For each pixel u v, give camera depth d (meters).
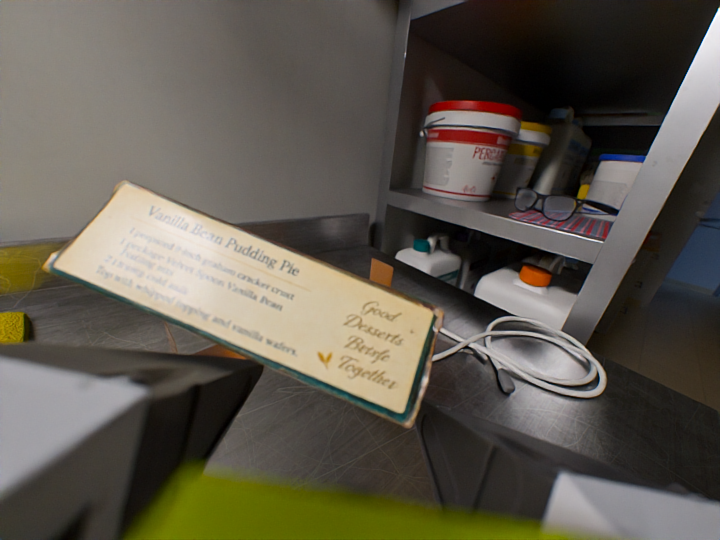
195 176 0.407
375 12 0.499
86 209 0.342
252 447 0.199
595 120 1.063
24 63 0.273
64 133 0.307
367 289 0.078
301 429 0.216
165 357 0.060
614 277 0.356
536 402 0.267
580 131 0.842
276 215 0.518
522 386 0.285
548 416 0.253
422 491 0.185
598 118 1.055
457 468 0.062
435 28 0.526
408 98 0.629
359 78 0.527
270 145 0.463
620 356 1.822
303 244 0.546
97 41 0.299
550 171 0.831
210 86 0.379
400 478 0.191
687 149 0.288
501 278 0.556
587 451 0.225
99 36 0.298
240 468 0.186
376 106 0.578
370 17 0.497
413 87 0.627
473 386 0.278
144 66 0.330
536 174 0.860
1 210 0.297
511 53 0.598
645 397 0.289
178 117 0.369
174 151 0.379
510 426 0.239
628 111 0.959
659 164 0.306
